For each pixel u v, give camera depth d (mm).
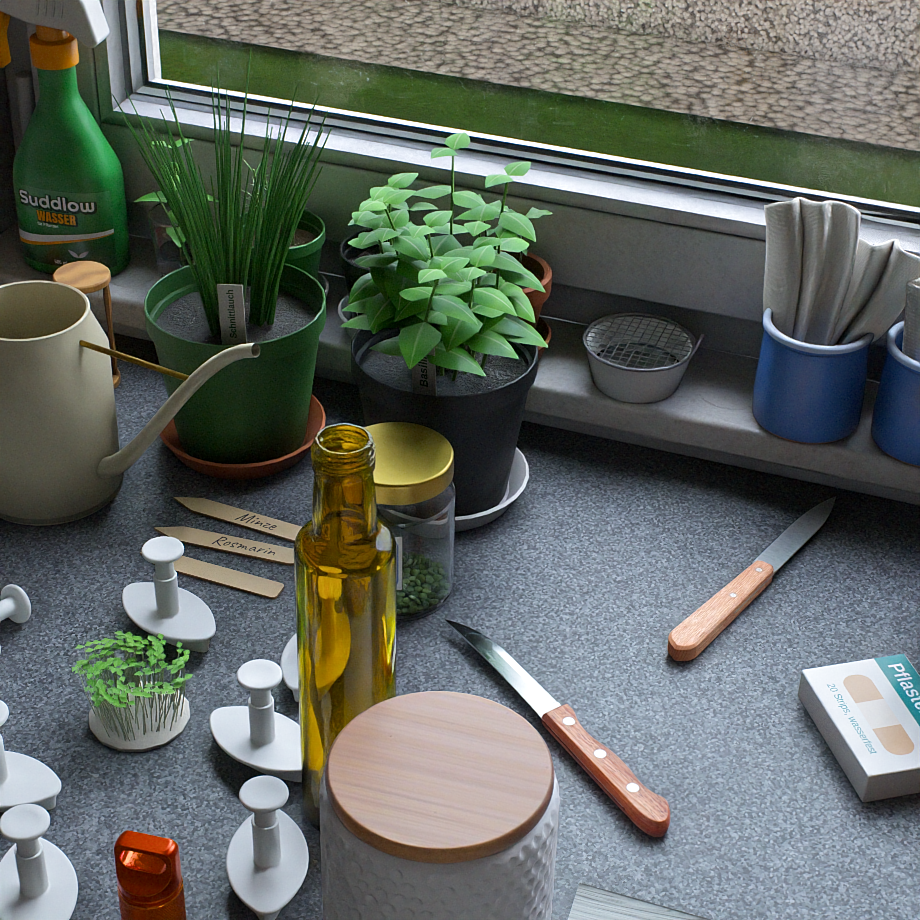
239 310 1156
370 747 832
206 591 1133
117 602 1123
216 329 1200
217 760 1010
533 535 1188
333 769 819
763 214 1221
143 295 1350
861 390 1193
